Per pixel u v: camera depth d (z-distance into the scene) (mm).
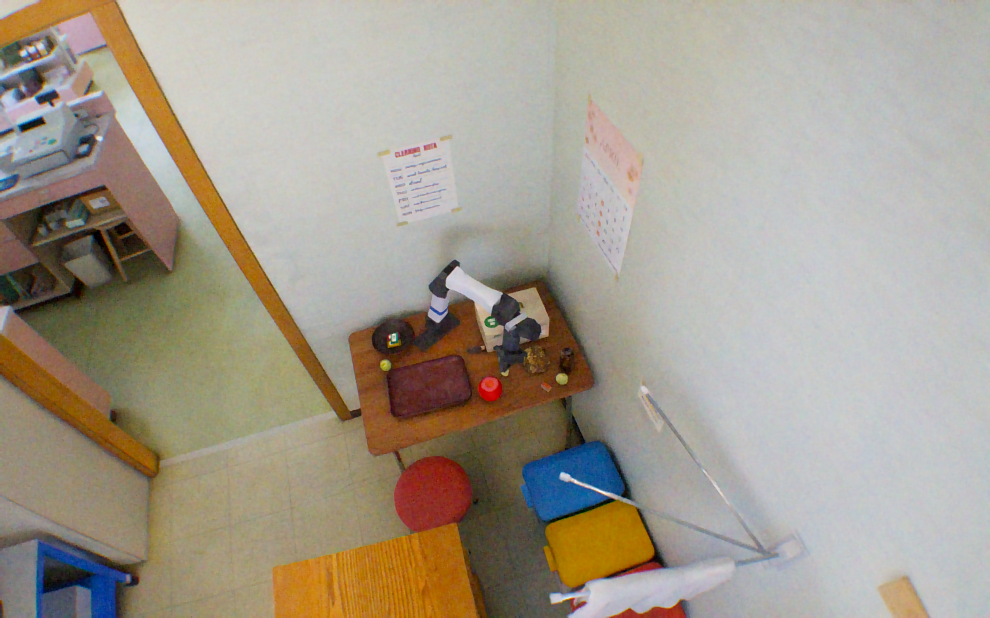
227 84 1248
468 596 1228
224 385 2810
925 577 655
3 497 1527
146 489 2432
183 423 2680
